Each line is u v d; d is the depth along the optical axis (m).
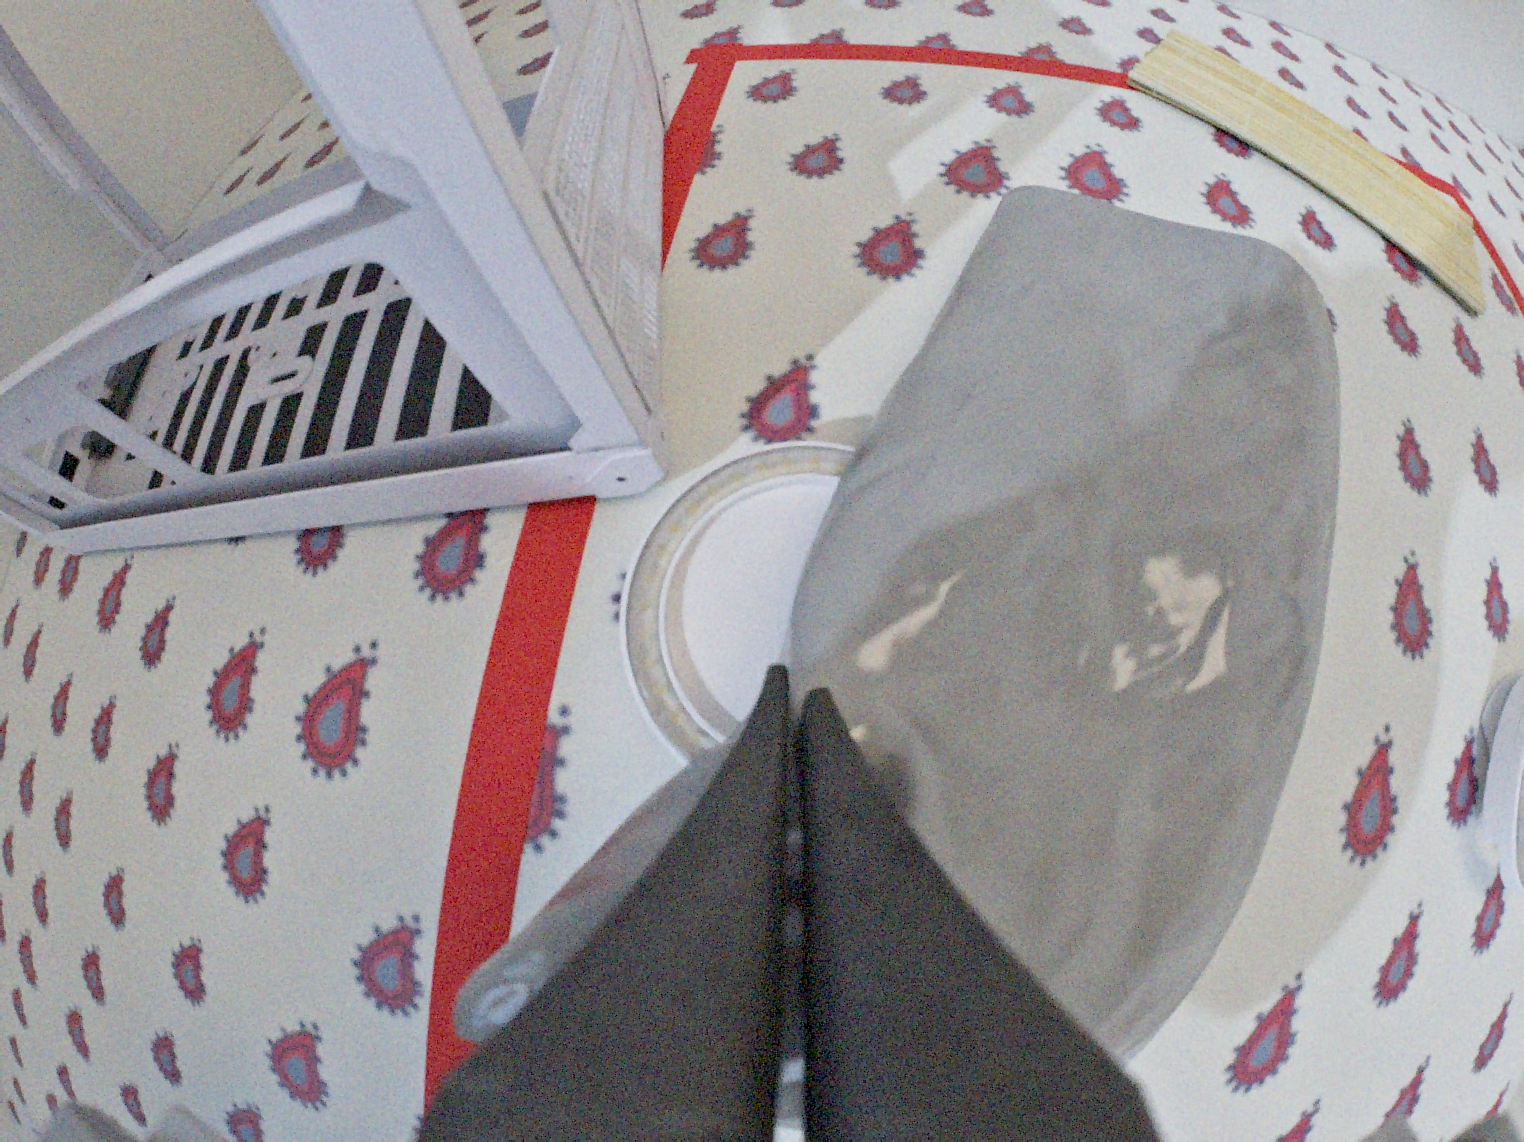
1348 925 0.080
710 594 0.132
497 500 0.159
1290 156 0.209
